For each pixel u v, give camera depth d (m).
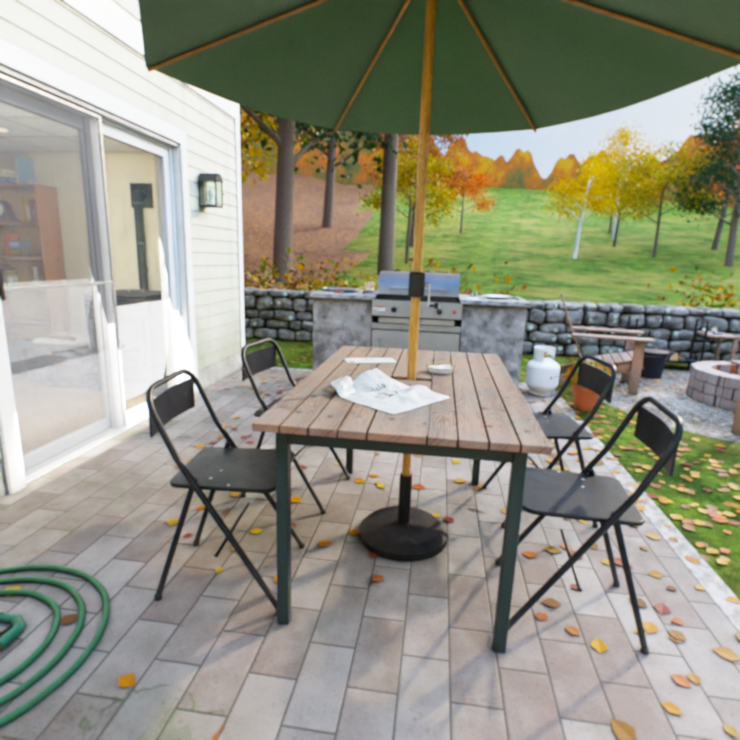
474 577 1.979
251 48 1.991
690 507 2.609
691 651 1.634
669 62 1.835
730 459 3.314
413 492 2.685
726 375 4.503
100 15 2.919
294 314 7.241
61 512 2.359
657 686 1.493
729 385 4.439
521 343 4.386
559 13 1.803
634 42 1.806
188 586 1.868
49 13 2.572
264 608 1.765
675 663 1.582
